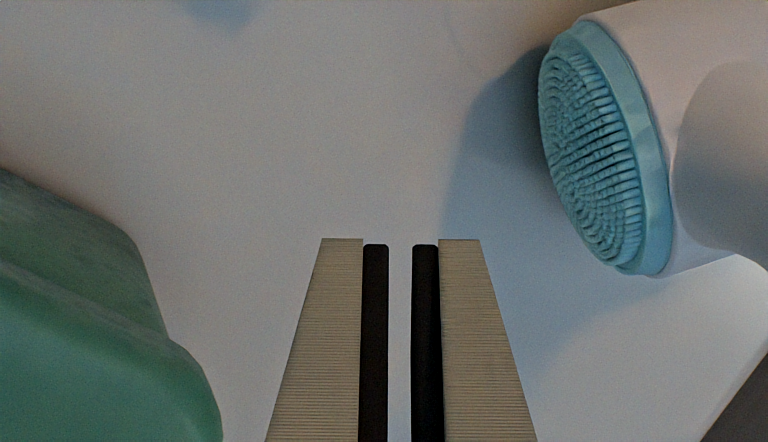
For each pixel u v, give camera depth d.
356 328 0.132
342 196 0.356
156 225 0.349
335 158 0.352
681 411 0.393
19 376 0.271
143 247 0.350
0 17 0.327
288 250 0.357
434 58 0.350
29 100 0.334
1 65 0.330
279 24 0.340
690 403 0.393
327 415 0.123
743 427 0.456
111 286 0.308
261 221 0.353
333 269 0.139
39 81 0.333
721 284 0.384
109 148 0.341
